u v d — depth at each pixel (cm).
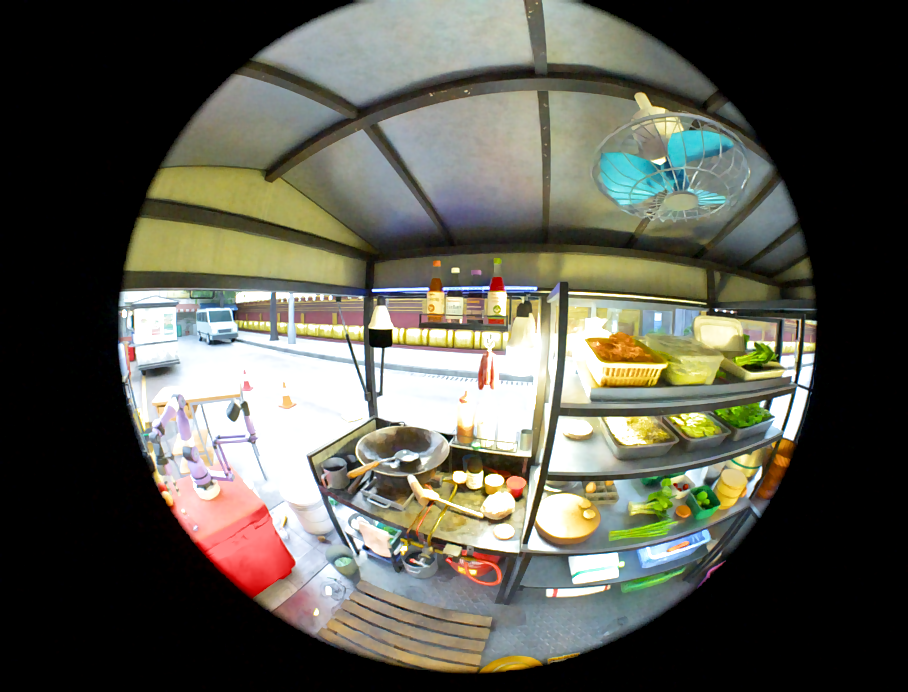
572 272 90.5
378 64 22.3
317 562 62.4
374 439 97.3
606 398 45.9
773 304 29.0
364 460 79.8
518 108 38.8
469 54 22.7
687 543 39.9
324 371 569.0
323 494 72.7
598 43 13.2
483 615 46.6
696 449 39.9
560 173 59.6
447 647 26.6
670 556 36.9
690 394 39.2
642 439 48.1
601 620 29.0
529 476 92.4
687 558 32.4
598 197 66.3
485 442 91.4
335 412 336.5
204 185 28.8
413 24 12.9
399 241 116.0
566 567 57.8
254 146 33.2
